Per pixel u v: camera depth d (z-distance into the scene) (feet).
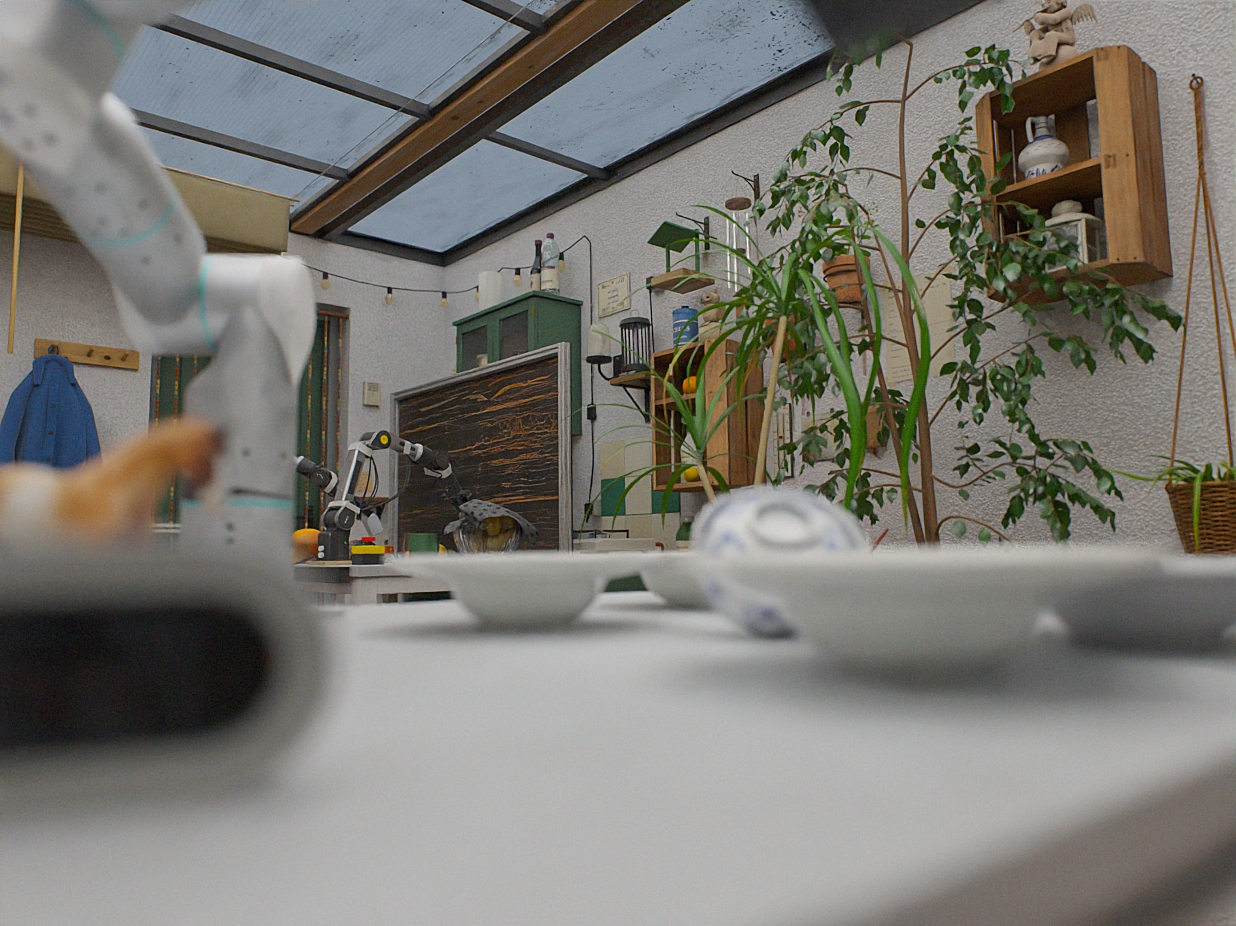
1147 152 6.613
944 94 8.325
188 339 3.405
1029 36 7.218
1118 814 0.857
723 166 10.464
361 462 8.907
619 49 9.160
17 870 0.693
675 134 10.990
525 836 0.760
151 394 12.567
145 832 0.784
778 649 2.134
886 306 8.655
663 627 2.775
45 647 0.819
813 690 1.516
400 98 9.987
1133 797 0.879
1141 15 7.051
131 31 2.407
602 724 1.243
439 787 0.921
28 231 11.184
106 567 0.837
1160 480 6.159
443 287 15.389
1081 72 6.834
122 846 0.747
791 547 2.342
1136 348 6.171
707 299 9.808
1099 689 1.489
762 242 9.932
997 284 6.682
